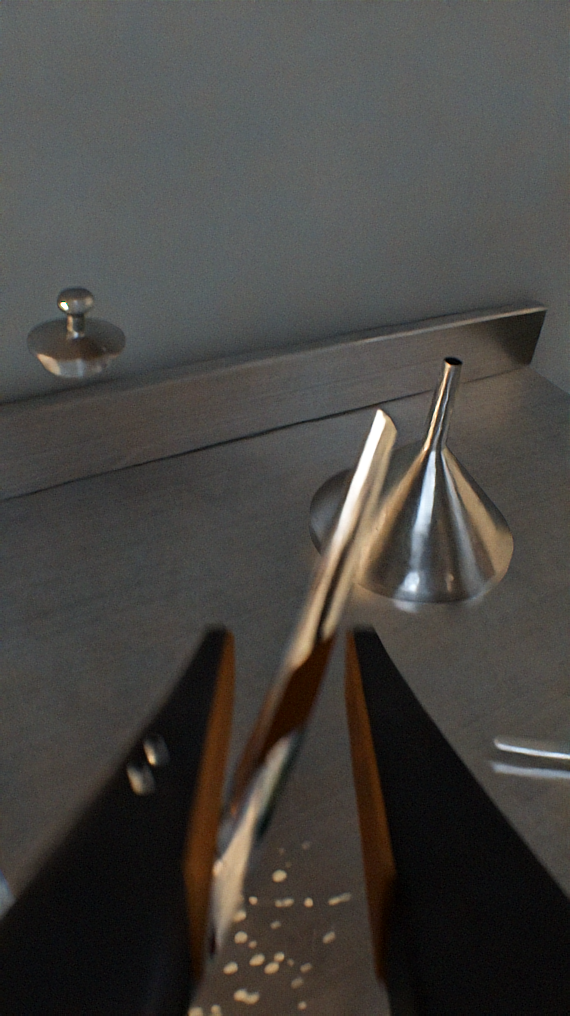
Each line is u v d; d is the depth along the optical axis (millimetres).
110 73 427
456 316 684
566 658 482
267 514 550
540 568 542
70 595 472
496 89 580
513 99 594
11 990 65
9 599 463
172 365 567
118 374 546
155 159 473
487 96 579
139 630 458
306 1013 310
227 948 328
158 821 91
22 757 385
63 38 402
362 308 634
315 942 334
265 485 574
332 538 147
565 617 509
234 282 556
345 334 631
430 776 101
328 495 543
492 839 88
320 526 529
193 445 591
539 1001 65
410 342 655
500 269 696
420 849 87
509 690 458
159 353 555
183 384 555
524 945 72
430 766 103
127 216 484
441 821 91
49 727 401
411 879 82
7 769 379
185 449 589
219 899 124
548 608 513
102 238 484
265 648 460
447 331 672
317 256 582
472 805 94
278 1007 311
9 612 455
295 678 136
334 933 338
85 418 526
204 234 521
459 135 587
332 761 408
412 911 78
